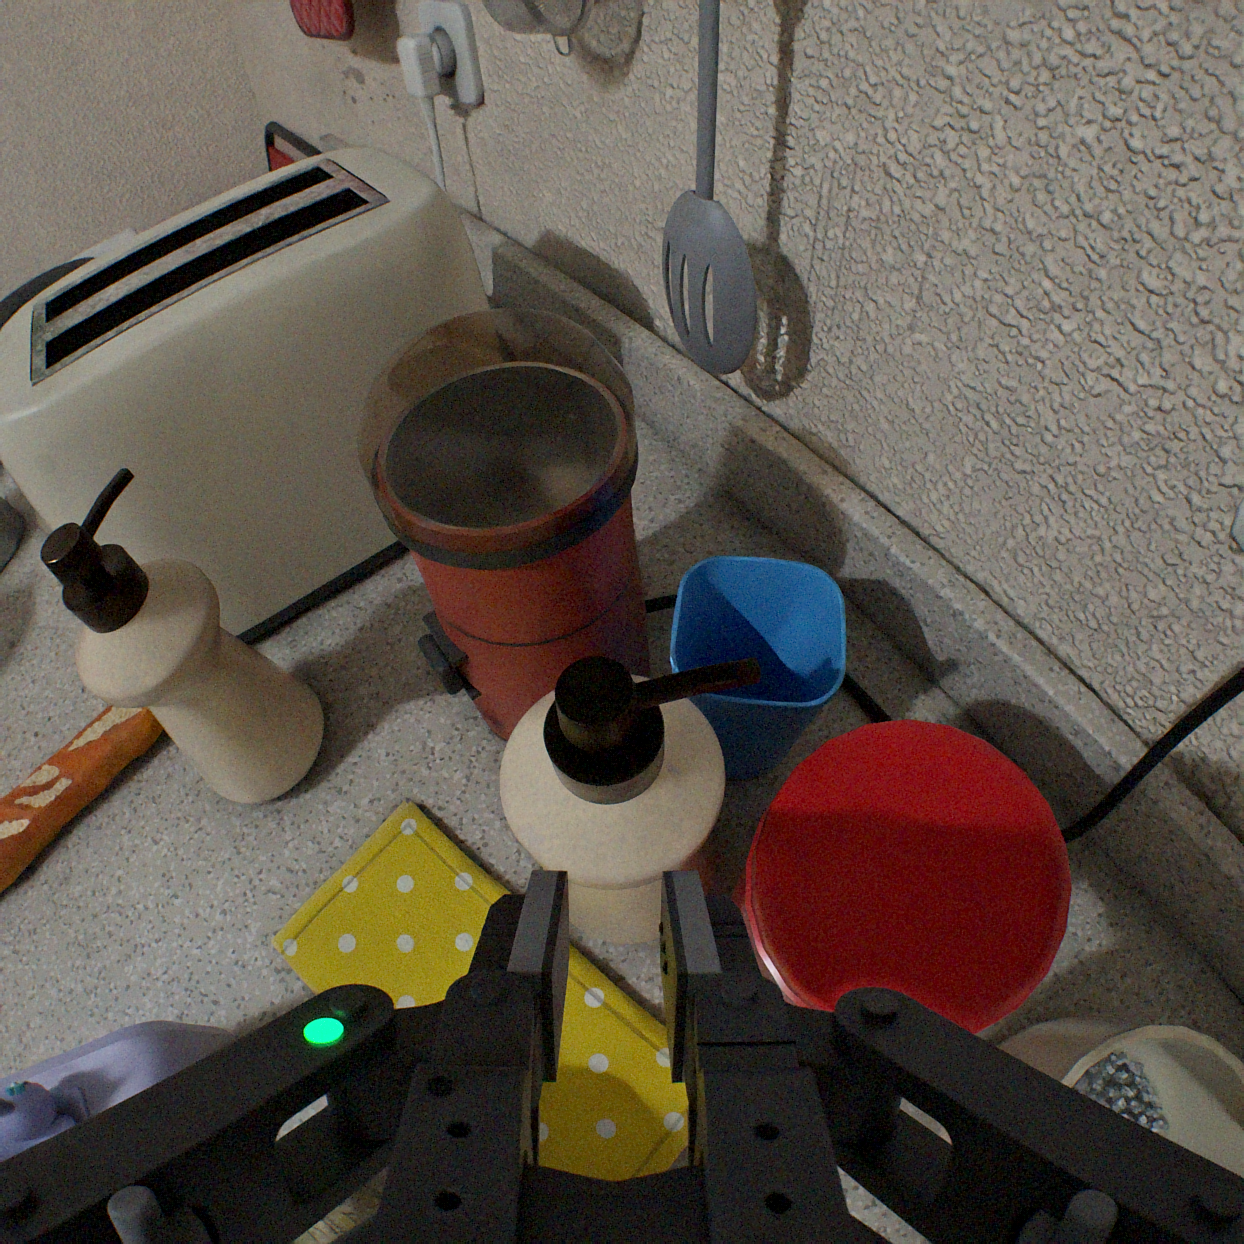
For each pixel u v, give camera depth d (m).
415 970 0.283
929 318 0.270
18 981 0.276
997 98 0.186
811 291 0.319
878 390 0.321
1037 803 0.187
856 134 0.243
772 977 0.195
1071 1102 0.060
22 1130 0.158
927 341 0.278
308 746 0.326
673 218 0.290
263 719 0.297
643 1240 0.050
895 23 0.196
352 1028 0.078
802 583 0.279
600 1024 0.266
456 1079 0.065
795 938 0.173
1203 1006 0.242
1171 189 0.157
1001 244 0.221
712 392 0.392
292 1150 0.075
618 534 0.240
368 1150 0.077
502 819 0.324
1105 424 0.225
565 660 0.269
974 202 0.220
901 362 0.298
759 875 0.185
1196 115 0.137
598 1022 0.267
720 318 0.305
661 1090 0.250
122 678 0.230
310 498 0.343
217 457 0.294
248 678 0.289
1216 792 0.251
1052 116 0.175
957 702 0.340
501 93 0.430
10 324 0.281
